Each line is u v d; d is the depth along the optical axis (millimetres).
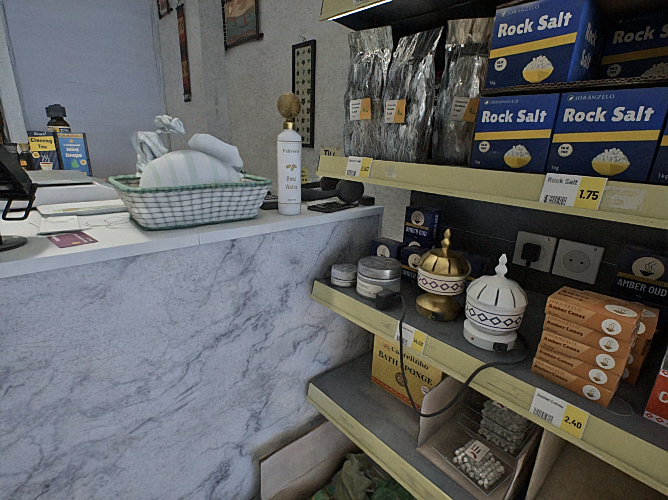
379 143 736
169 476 754
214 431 805
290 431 985
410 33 861
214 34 1905
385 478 1013
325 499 924
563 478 704
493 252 917
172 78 2254
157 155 701
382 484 945
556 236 801
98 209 770
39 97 1999
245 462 897
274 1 1563
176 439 743
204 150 745
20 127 1942
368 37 704
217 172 726
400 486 943
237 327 776
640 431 443
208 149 741
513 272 888
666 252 615
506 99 524
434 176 574
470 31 627
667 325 686
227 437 836
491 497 660
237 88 1930
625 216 395
